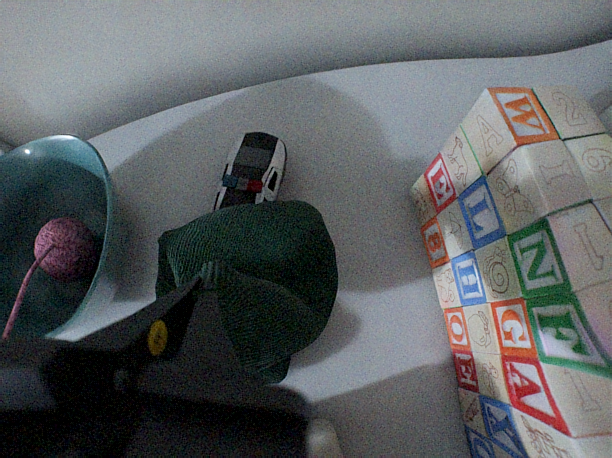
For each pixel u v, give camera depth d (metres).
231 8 0.196
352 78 0.265
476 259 0.153
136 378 0.072
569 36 0.308
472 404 0.161
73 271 0.169
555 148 0.105
